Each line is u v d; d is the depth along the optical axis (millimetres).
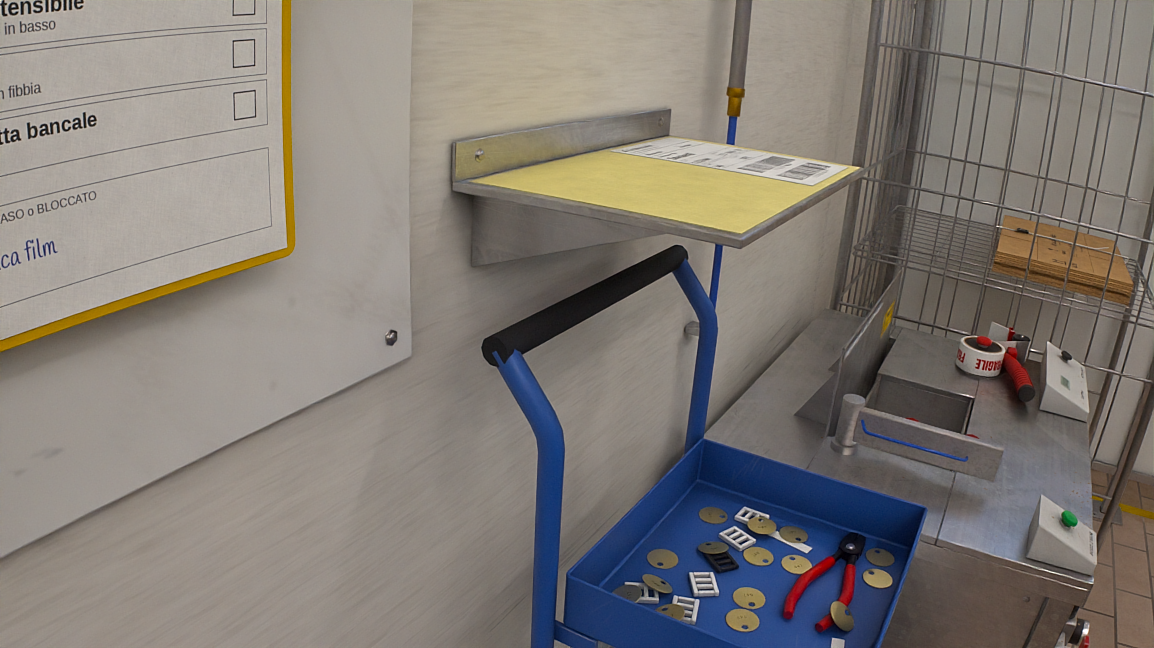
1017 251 1719
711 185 676
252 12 380
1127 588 1919
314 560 596
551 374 856
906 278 2452
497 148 667
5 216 292
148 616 461
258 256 430
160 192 363
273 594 563
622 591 740
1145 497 2368
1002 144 2173
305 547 584
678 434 1259
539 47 691
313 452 571
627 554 799
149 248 365
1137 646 1695
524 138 697
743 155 838
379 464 641
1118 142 1983
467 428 742
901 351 1578
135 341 405
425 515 715
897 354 1562
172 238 376
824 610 729
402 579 705
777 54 1250
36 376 353
